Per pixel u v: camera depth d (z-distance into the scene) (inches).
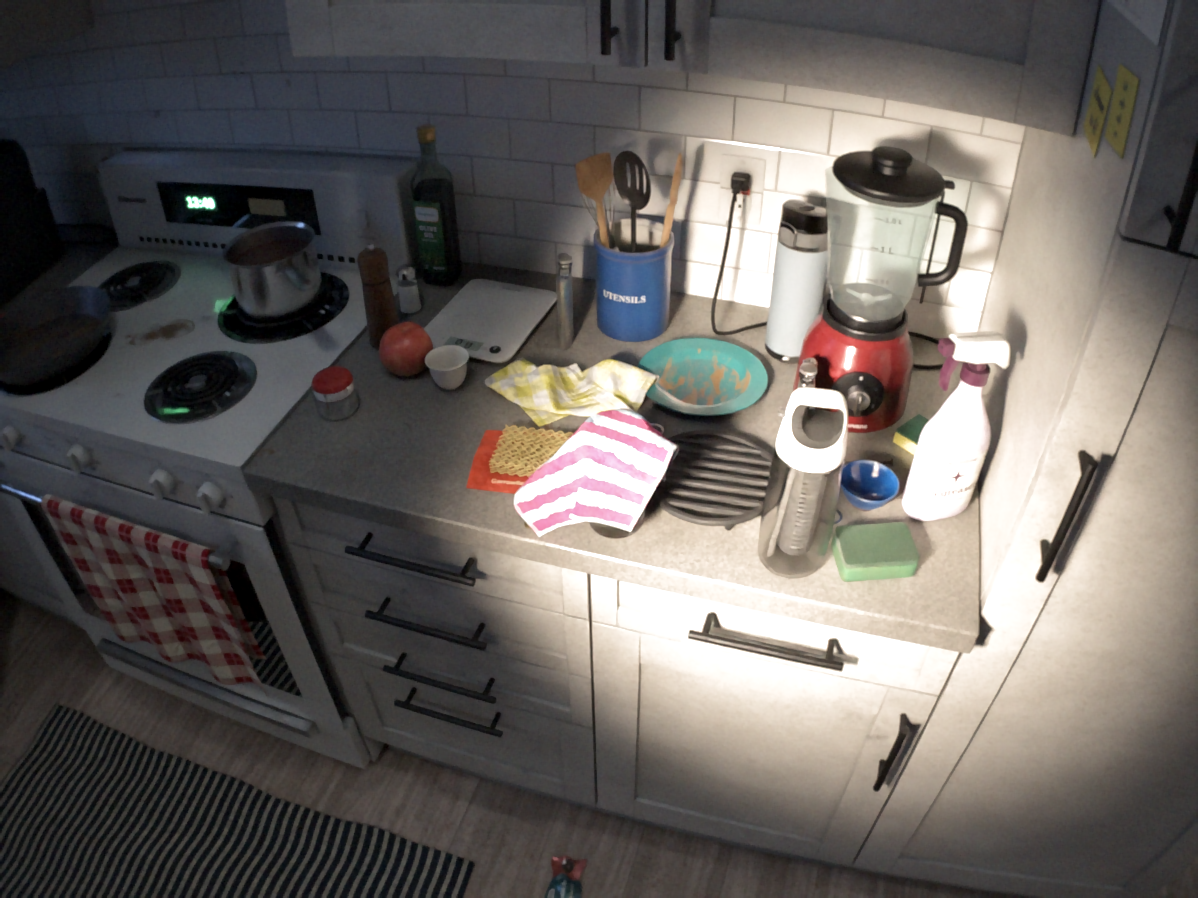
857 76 35.32
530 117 54.76
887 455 47.16
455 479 45.91
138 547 51.37
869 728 47.61
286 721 65.33
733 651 46.08
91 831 64.21
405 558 49.55
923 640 39.00
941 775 48.20
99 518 51.81
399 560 47.27
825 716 48.01
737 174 52.39
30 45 52.81
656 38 36.92
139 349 55.76
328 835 65.93
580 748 57.59
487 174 58.41
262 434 48.59
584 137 54.64
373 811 68.24
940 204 41.46
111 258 66.68
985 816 50.41
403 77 55.24
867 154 42.68
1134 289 27.15
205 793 68.13
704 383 51.79
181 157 62.43
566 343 54.50
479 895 62.93
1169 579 34.68
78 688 75.82
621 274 52.28
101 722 73.10
